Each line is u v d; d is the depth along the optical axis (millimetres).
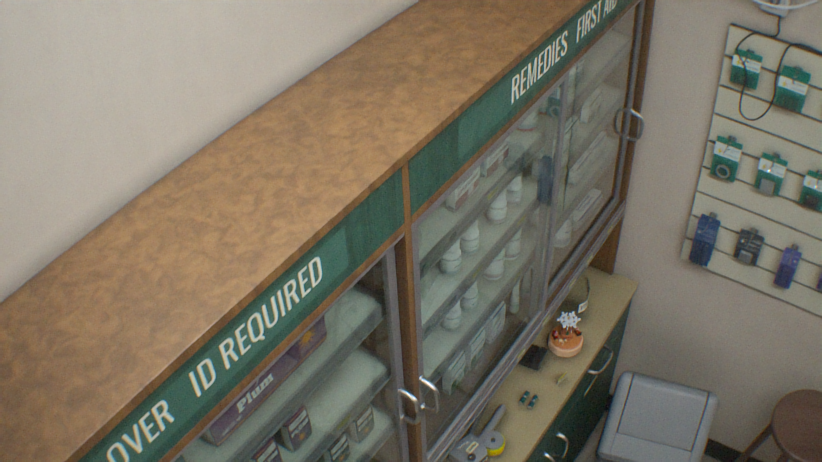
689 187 2428
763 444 2847
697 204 2422
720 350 2727
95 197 1034
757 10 1944
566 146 1999
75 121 958
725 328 2655
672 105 2297
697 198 2409
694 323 2735
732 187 2302
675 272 2661
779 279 2320
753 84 2034
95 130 993
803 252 2256
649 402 2378
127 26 974
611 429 2413
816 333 2406
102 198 1046
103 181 1037
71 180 986
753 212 2311
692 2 2058
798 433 2293
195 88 1127
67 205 994
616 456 2404
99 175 1027
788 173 2145
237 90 1207
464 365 1941
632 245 2715
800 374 2543
